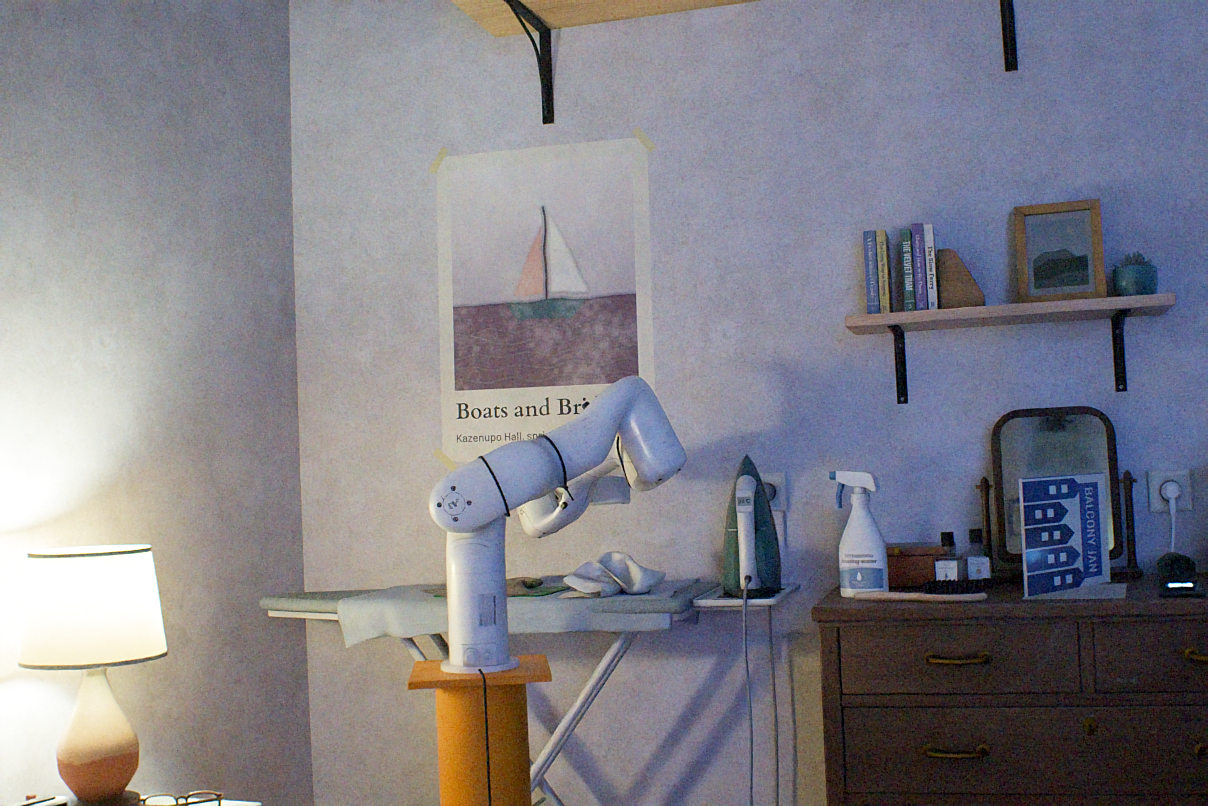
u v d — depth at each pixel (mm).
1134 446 2515
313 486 3000
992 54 2617
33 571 1964
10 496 2096
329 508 2987
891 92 2670
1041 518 2243
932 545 2442
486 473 1949
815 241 2702
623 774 2773
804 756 2669
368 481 2962
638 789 2763
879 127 2674
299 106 3048
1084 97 2564
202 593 2605
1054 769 2109
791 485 2698
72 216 2283
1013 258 2592
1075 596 2169
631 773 2768
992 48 2617
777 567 2494
